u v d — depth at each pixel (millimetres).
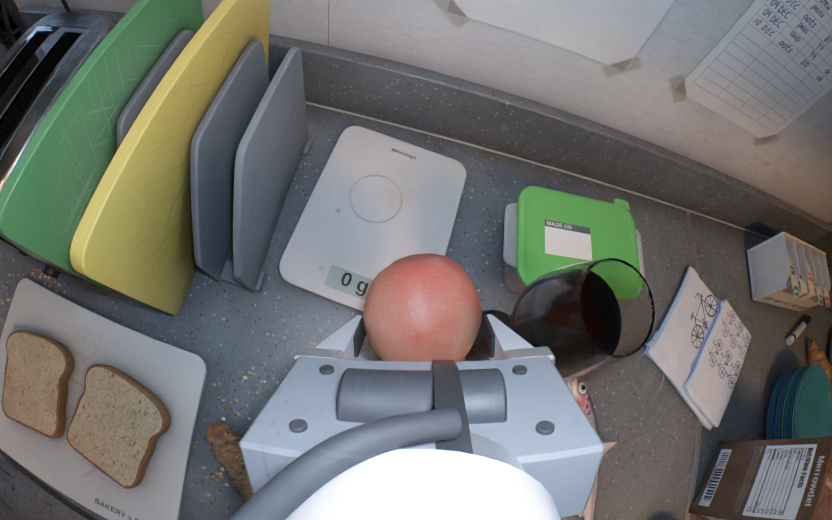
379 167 460
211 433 278
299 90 379
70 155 215
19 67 271
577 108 446
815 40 232
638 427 346
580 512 81
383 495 54
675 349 391
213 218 329
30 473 205
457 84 436
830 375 341
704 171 443
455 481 58
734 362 381
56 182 204
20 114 251
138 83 286
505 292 421
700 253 489
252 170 298
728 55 303
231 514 255
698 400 349
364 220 423
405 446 69
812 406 299
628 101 411
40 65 264
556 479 81
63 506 640
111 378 279
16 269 322
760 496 197
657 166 460
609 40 347
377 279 218
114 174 177
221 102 294
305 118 436
